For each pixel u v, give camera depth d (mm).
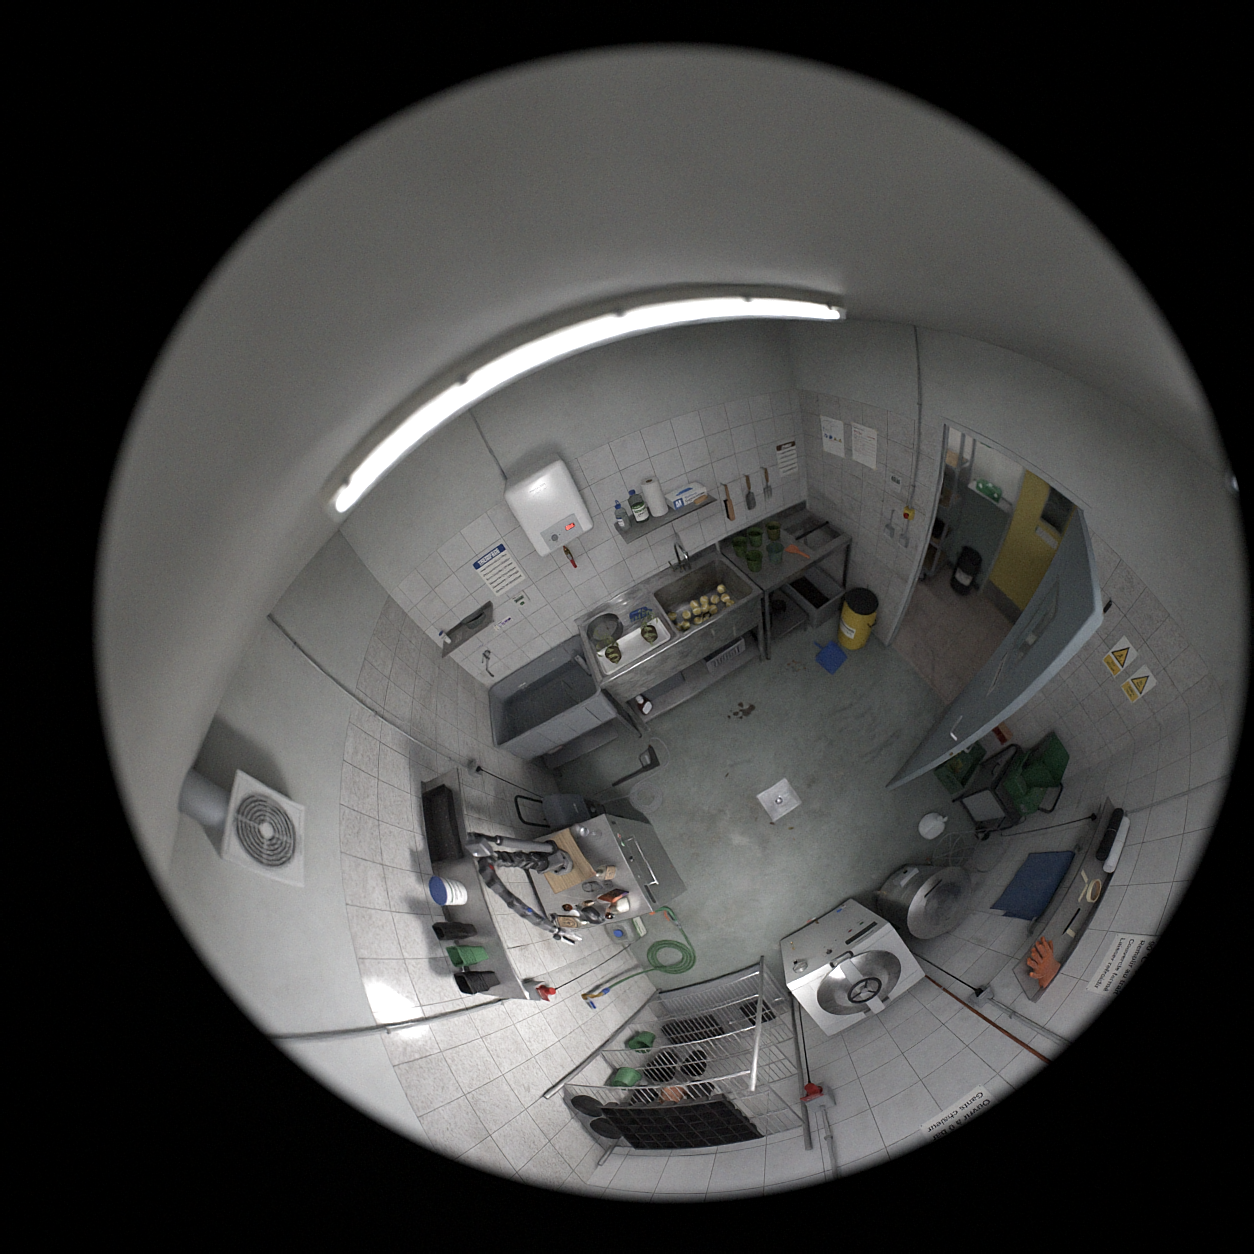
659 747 2461
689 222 96
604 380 1288
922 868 926
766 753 2191
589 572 2066
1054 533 967
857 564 2323
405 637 1429
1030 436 412
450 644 1721
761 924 1298
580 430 1437
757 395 1671
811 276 266
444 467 1180
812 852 1578
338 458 238
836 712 2211
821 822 1707
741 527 2388
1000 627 1939
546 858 1103
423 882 584
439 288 75
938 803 1386
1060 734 576
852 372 1196
